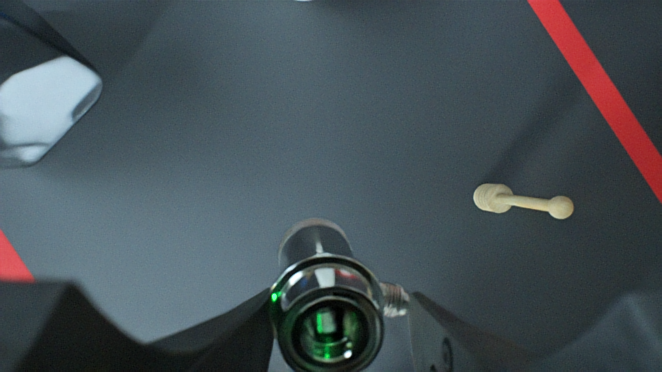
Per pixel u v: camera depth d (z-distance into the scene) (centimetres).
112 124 34.6
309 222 17.0
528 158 35.9
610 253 36.1
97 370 5.1
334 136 35.3
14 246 34.3
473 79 35.7
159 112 34.7
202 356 8.5
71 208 34.5
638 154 36.2
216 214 34.9
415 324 14.2
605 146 36.1
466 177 35.7
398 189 35.5
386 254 35.4
